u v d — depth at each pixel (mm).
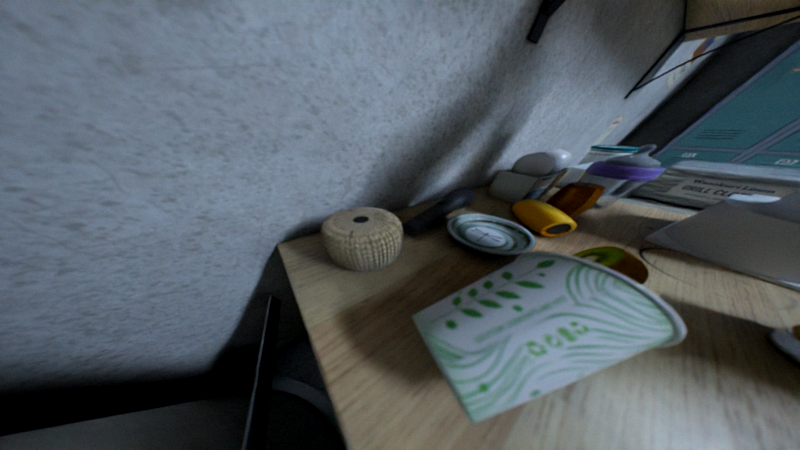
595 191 215
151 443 130
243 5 92
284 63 114
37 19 70
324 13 109
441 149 254
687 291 152
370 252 132
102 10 75
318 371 384
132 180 112
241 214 163
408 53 149
